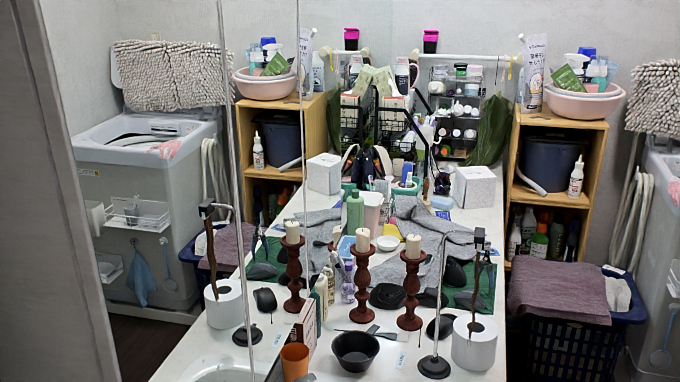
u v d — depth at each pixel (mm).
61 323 535
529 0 2502
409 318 1609
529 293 2310
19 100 442
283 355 1410
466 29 2616
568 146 2427
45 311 534
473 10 2575
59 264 504
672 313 2235
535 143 2468
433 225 2117
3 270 525
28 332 552
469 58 2601
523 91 2440
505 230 2594
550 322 2325
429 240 2005
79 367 554
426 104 2628
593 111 2323
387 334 1583
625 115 2595
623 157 2672
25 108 444
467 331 1450
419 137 2348
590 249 2895
